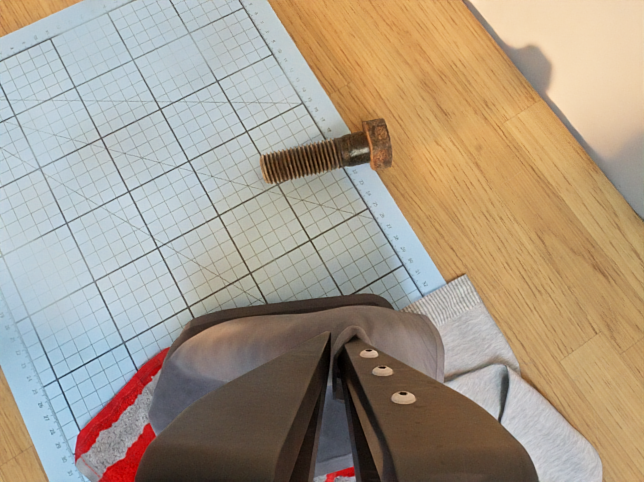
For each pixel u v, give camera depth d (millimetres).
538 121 390
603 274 363
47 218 362
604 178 380
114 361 340
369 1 412
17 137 376
